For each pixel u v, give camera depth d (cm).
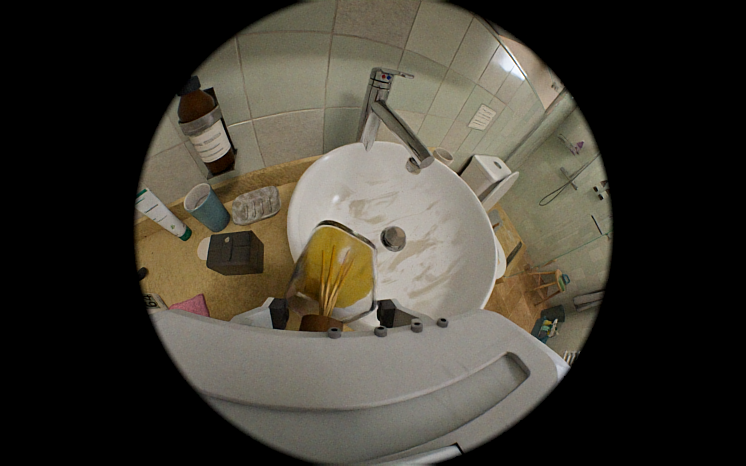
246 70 13.7
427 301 27.7
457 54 22.8
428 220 39.3
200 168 21.7
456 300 25.5
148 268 17.1
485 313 7.7
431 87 30.9
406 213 39.3
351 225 33.8
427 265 33.6
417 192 40.8
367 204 37.3
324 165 27.6
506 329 5.9
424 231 38.0
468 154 70.4
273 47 12.8
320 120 29.4
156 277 17.4
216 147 16.9
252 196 32.9
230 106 16.9
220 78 12.2
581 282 95.4
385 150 34.9
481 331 6.2
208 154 16.5
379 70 18.6
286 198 36.3
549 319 116.0
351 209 35.3
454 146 59.4
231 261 20.5
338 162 30.6
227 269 21.5
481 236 31.0
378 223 36.3
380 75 19.2
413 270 32.6
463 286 27.6
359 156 33.5
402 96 31.5
